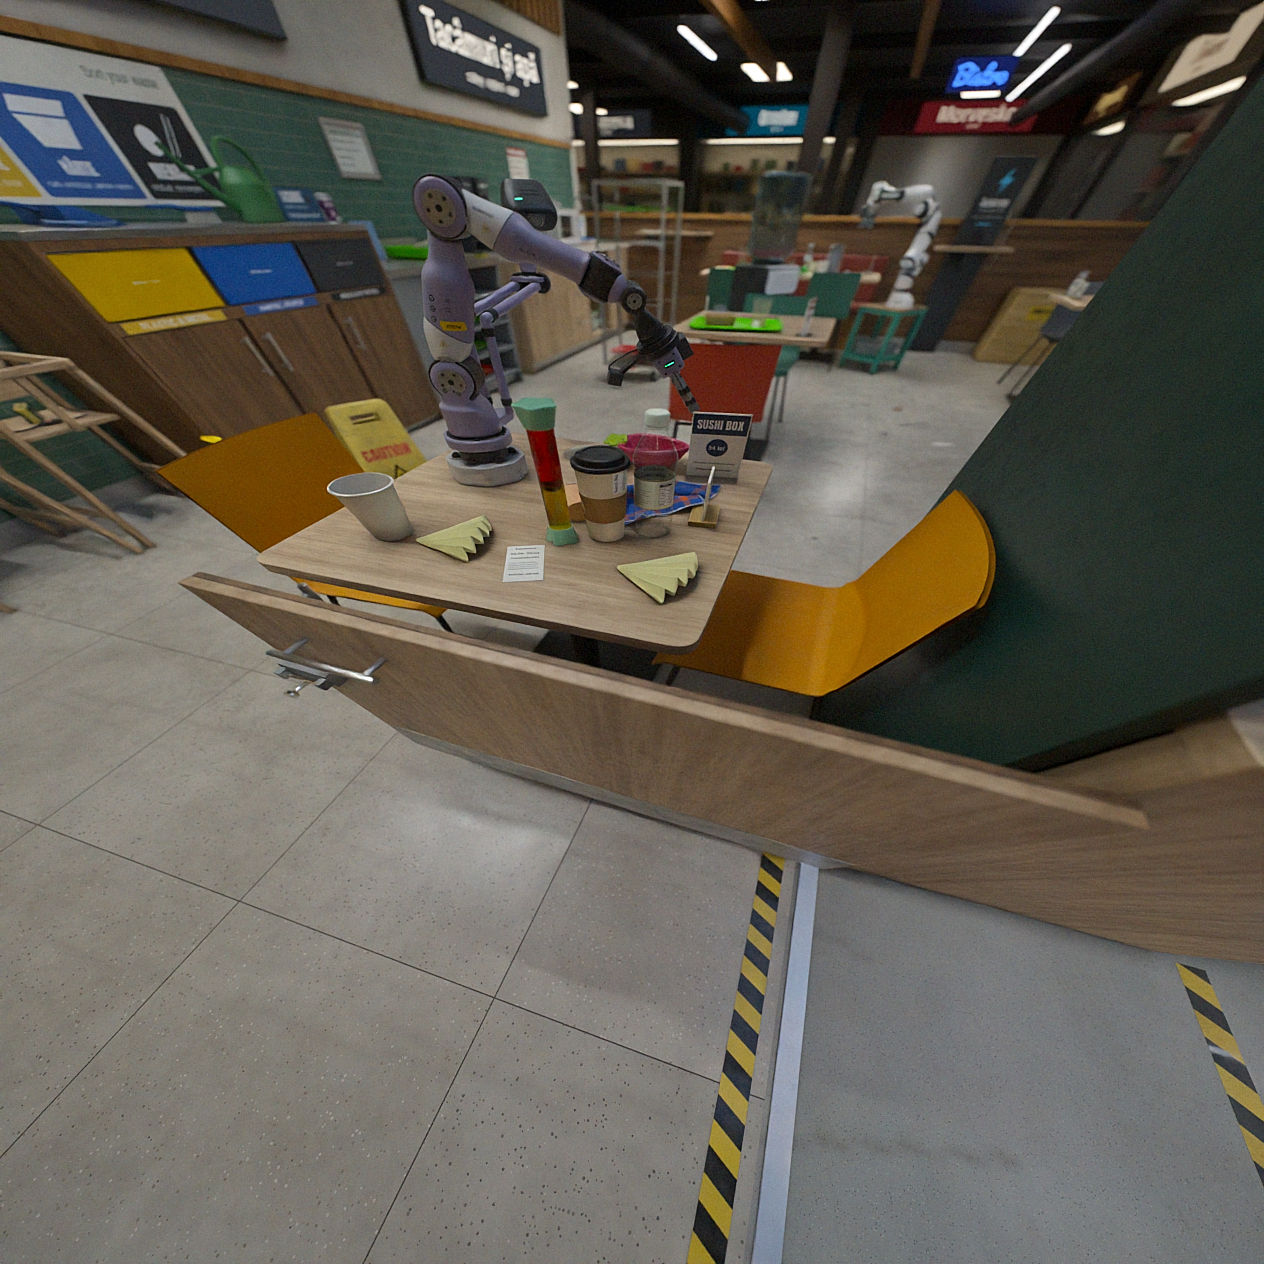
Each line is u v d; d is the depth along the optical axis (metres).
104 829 1.017
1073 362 0.592
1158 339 0.451
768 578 1.064
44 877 0.943
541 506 0.793
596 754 0.628
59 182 1.644
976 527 0.667
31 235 1.299
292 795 1.080
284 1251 0.610
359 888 0.935
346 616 0.479
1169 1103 0.723
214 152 1.854
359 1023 0.781
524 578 0.637
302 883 0.941
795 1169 0.668
